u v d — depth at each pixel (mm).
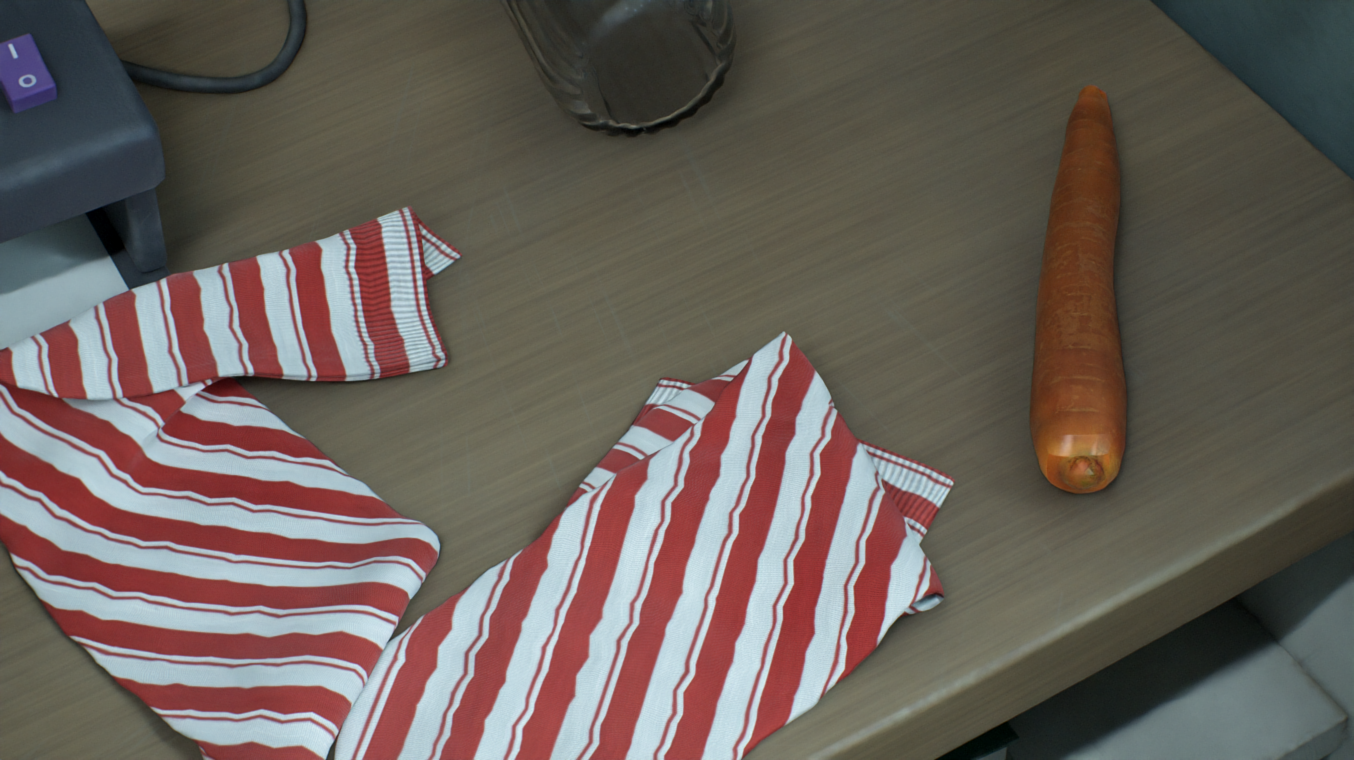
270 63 1033
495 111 1022
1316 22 1014
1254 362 938
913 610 868
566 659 860
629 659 858
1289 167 998
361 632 856
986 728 877
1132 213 984
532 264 972
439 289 965
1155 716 1096
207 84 1026
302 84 1033
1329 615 1079
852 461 890
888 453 911
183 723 842
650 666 855
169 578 882
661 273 968
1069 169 972
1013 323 951
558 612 871
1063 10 1054
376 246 959
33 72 896
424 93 1029
